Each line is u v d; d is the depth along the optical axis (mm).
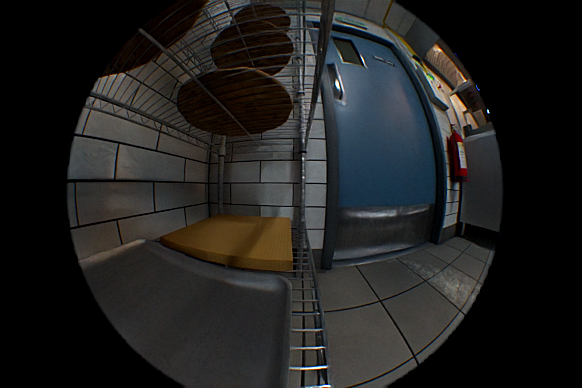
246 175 582
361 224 609
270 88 192
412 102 524
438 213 503
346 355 115
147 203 253
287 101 234
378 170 591
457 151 319
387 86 546
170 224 349
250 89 189
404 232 578
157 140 272
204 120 279
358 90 578
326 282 463
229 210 597
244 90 190
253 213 584
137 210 212
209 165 609
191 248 188
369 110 579
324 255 553
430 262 345
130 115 137
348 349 133
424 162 544
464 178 284
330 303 336
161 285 88
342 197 617
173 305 69
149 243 158
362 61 555
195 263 149
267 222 403
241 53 270
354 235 615
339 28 496
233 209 594
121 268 61
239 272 146
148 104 188
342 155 610
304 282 476
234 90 186
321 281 473
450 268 194
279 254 202
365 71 558
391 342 92
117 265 58
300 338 202
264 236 283
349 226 616
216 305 94
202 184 554
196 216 506
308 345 175
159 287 83
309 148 551
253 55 289
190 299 89
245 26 153
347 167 609
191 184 476
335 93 594
